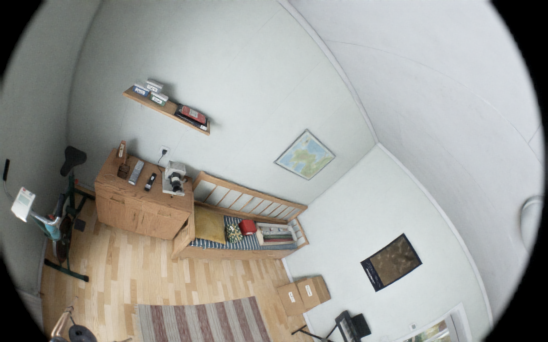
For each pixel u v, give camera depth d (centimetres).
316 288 170.0
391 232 156.7
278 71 109.1
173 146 124.4
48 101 32.3
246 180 179.8
